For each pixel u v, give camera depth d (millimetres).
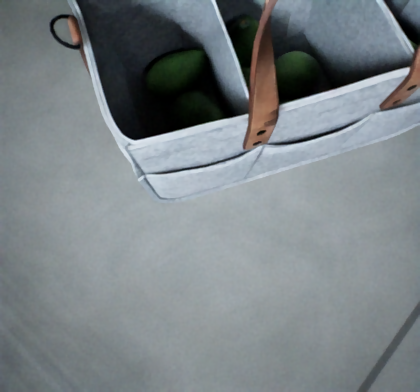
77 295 470
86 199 504
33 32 575
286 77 470
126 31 462
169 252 484
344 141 472
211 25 428
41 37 572
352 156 518
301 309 465
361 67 453
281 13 519
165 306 466
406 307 465
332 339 455
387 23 385
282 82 473
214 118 454
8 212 499
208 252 484
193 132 313
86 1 396
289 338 456
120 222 495
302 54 480
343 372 445
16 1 590
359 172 512
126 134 403
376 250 484
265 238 488
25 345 455
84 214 498
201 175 401
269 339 456
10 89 548
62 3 589
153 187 416
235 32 468
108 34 450
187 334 457
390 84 338
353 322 460
